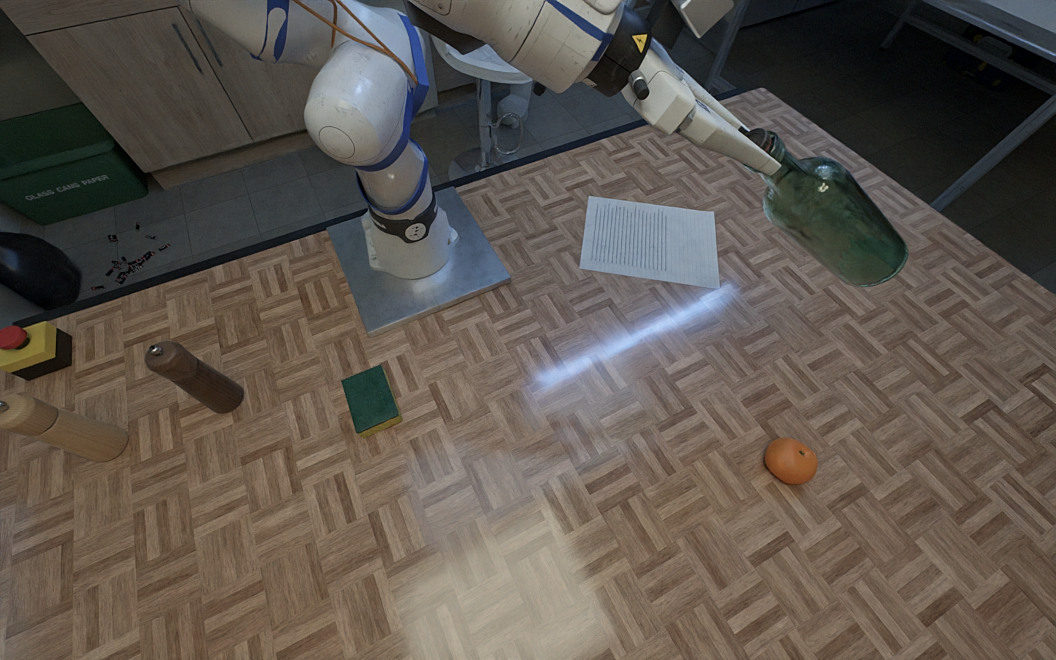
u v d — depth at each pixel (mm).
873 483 657
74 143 2075
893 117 2484
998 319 810
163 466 663
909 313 816
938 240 911
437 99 2297
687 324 801
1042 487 655
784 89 2623
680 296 833
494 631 559
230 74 1838
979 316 814
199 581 586
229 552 604
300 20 505
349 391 695
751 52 2840
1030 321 809
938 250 897
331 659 543
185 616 565
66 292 1728
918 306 825
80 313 805
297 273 856
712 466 668
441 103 2454
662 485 653
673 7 296
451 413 710
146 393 724
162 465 664
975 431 699
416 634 557
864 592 584
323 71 502
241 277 850
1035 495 649
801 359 765
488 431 695
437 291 813
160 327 791
